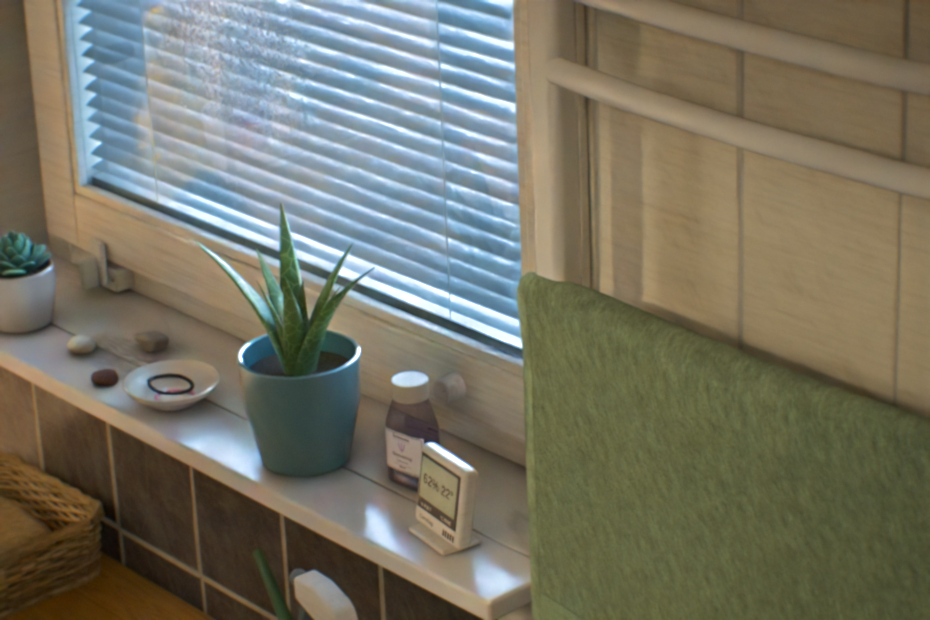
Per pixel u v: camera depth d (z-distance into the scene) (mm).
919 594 1675
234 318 2614
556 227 1888
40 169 2836
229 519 2537
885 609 1701
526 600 2105
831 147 1631
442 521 2163
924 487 1643
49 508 2774
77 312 2697
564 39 1835
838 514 1704
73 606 2647
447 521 2155
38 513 2861
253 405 2281
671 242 1917
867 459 1670
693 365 1775
